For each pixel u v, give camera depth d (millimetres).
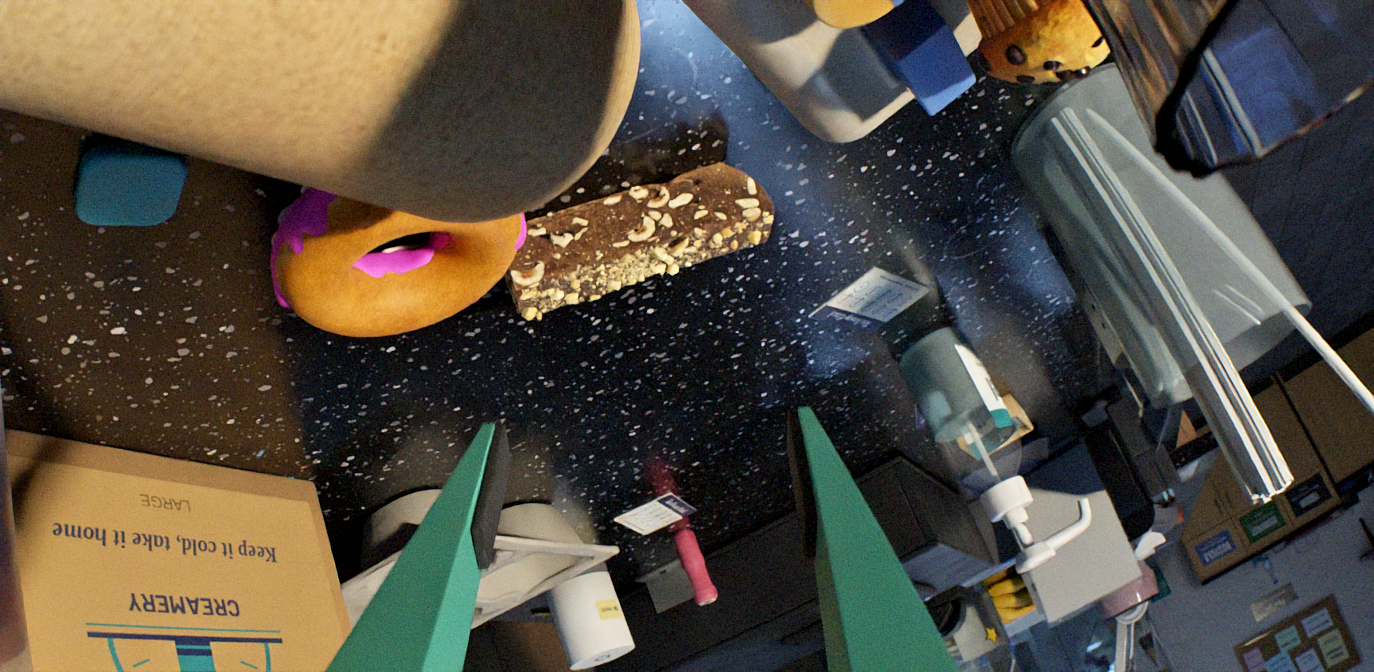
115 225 388
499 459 196
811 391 764
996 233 621
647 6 366
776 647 1192
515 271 454
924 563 1012
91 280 412
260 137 227
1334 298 4632
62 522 483
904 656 128
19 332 427
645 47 386
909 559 961
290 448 595
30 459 488
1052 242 637
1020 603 2087
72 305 422
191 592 522
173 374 491
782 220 529
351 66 216
